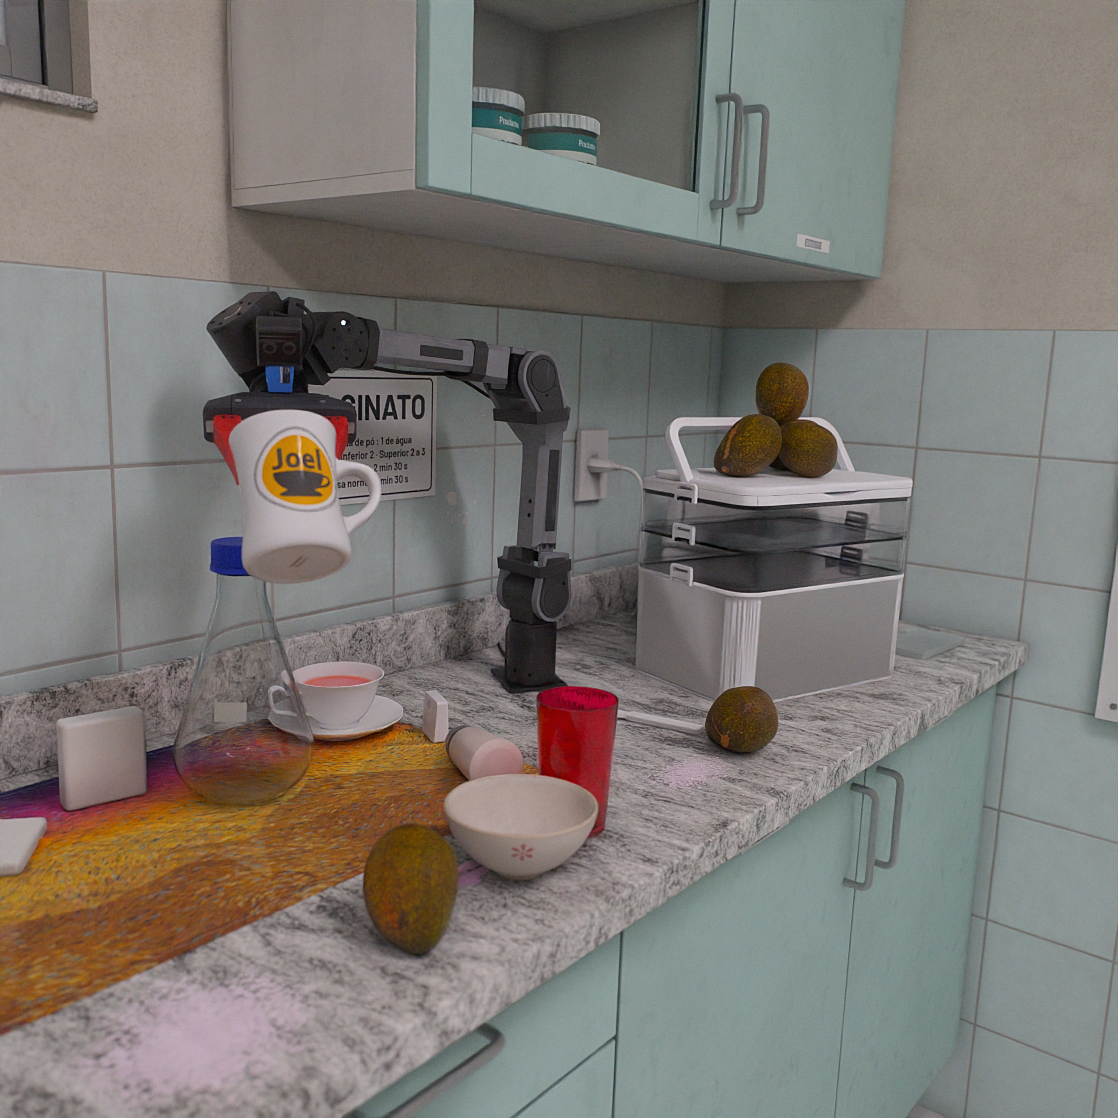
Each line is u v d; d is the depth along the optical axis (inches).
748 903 46.13
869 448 75.12
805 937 51.60
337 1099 25.91
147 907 32.90
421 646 59.33
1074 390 66.55
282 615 52.70
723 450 55.92
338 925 32.30
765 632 53.95
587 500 70.81
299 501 33.79
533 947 31.48
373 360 46.24
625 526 74.66
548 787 37.97
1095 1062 70.66
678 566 55.95
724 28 53.69
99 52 42.35
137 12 43.30
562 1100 36.81
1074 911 70.31
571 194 46.34
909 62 70.64
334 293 52.43
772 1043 50.26
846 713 53.94
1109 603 66.17
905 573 74.59
